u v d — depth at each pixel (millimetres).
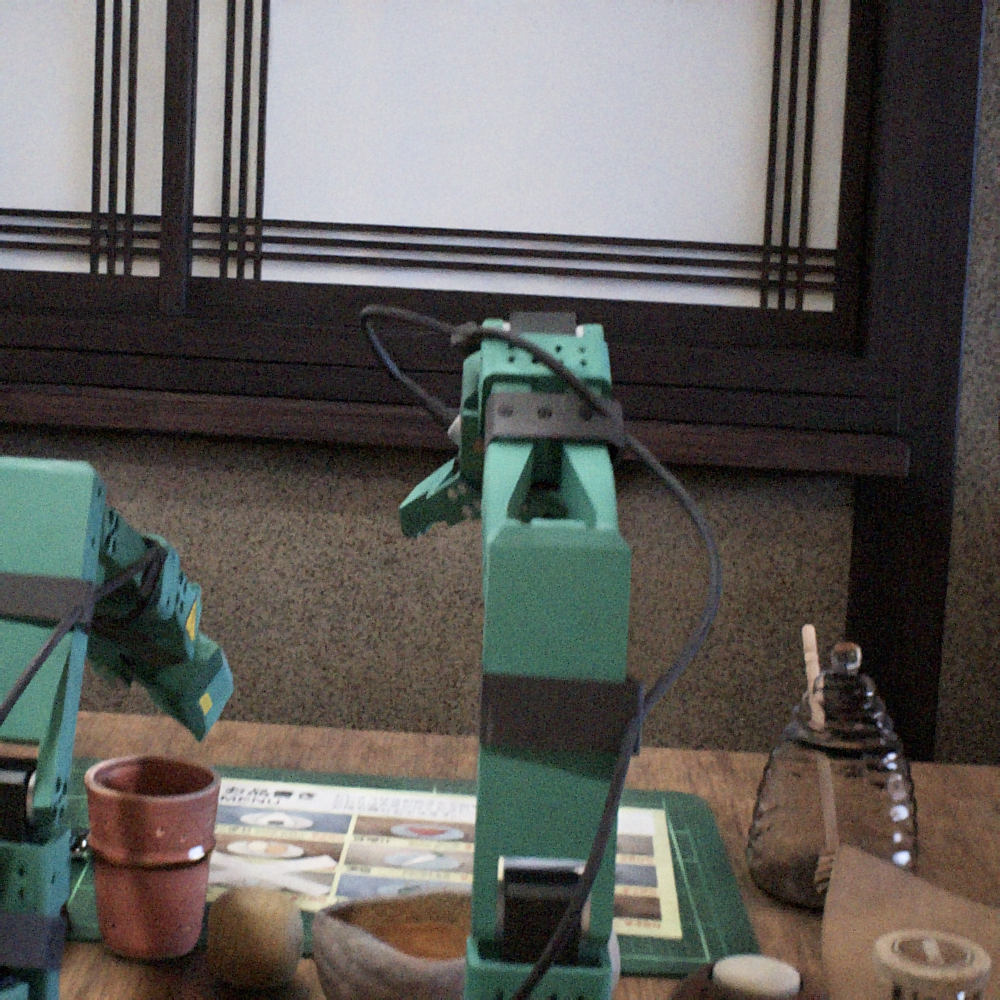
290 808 1321
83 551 899
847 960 1111
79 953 1094
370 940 959
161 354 2767
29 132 2806
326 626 2791
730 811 1359
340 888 1191
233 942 1044
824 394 2670
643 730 2757
